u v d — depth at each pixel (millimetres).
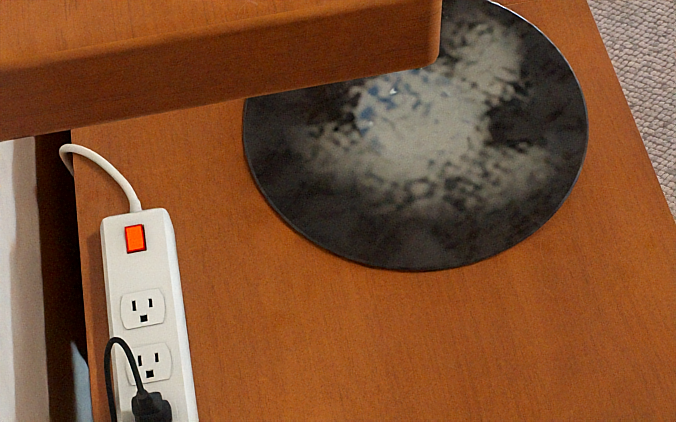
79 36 213
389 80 966
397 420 816
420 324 854
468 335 848
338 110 952
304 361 843
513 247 885
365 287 872
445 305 862
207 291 876
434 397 824
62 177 1184
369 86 964
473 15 1000
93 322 866
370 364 839
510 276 872
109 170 922
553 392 822
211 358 847
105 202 921
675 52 1950
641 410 812
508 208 897
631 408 814
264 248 893
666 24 1983
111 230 868
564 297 861
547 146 925
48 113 226
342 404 824
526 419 813
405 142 932
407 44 229
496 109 947
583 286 865
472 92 956
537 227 887
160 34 214
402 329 853
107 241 863
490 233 886
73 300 1121
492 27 992
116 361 811
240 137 949
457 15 1001
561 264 876
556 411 815
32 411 872
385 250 881
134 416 780
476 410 818
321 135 940
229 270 885
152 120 962
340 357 843
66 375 1023
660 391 819
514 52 977
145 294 836
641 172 916
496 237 884
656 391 819
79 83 220
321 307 865
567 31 994
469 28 993
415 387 828
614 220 894
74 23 214
